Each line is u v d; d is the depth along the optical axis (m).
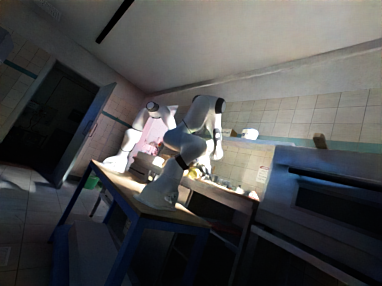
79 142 2.841
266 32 1.662
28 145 4.549
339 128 1.319
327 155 0.711
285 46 1.726
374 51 1.395
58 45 3.050
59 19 2.744
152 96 3.996
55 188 2.607
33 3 2.655
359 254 0.559
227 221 1.501
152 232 1.223
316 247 0.623
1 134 2.703
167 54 2.528
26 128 4.743
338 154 0.690
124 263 0.544
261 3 1.452
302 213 0.653
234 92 2.237
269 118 1.744
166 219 0.632
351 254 0.568
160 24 2.050
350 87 1.389
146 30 2.230
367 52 1.421
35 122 4.847
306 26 1.495
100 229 1.357
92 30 2.678
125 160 1.490
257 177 1.573
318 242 0.625
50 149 4.416
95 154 3.628
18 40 2.742
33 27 2.836
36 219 1.638
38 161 3.869
